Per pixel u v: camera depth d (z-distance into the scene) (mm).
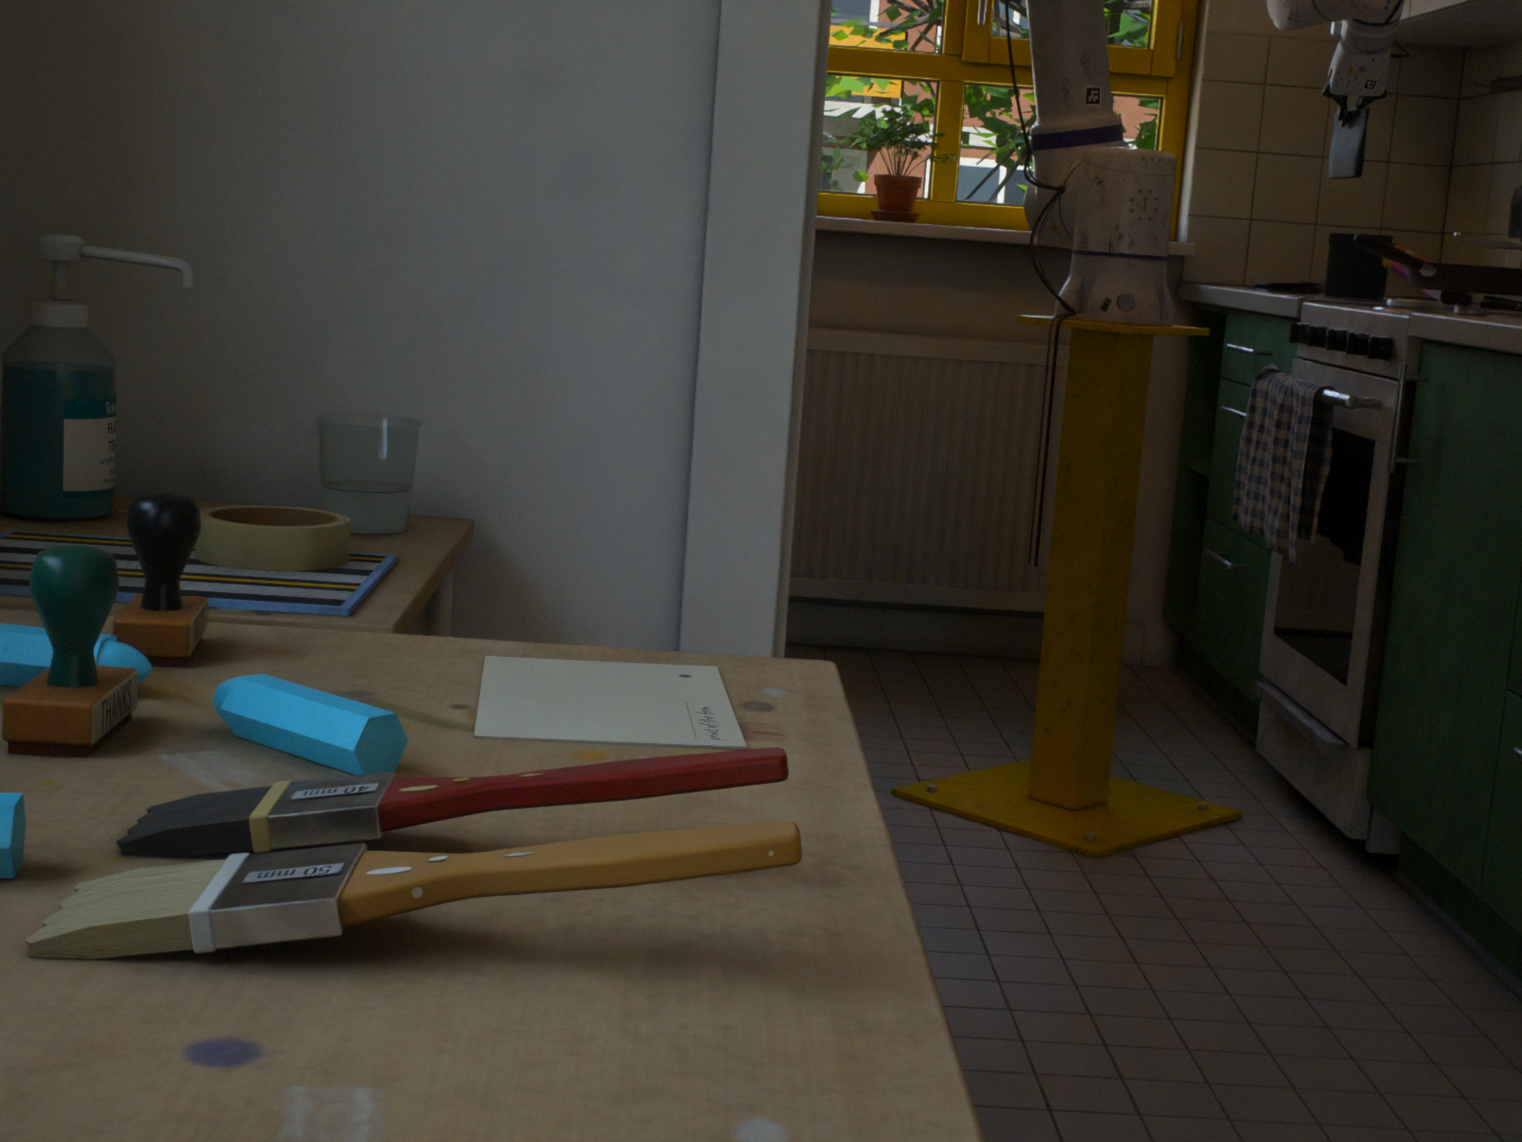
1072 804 3633
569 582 1555
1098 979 2839
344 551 1260
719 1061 516
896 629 4975
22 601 1111
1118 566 3608
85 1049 496
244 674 891
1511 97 4507
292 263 1511
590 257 1516
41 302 1369
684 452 1541
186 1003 528
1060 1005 2731
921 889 3176
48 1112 462
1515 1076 2600
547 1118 476
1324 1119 2427
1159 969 2896
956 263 4851
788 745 835
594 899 631
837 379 4785
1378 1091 2527
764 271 1508
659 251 1517
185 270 1378
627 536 1550
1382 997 2848
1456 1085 2558
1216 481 4486
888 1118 490
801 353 1530
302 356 1522
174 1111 466
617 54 1494
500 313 1521
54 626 757
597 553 1552
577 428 1536
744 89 1487
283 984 546
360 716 741
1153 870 3359
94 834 659
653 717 862
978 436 4814
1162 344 4896
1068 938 2999
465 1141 462
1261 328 4210
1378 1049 2657
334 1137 459
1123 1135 2344
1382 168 4837
